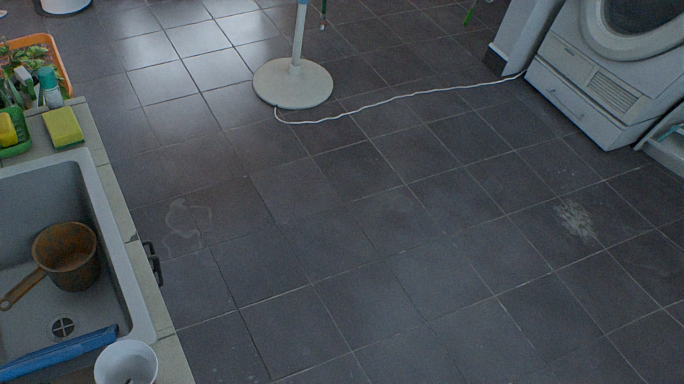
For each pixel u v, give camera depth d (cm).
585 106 222.4
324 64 254.5
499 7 291.8
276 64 248.4
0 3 291.1
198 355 166.7
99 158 96.4
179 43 264.3
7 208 99.2
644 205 204.7
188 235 194.5
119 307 106.8
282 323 173.4
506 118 233.6
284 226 197.0
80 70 251.6
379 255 189.5
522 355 167.0
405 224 197.6
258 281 182.9
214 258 188.5
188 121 230.5
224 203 203.5
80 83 245.7
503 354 167.2
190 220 198.6
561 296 179.7
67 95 145.3
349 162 216.3
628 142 221.9
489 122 231.6
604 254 190.3
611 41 200.2
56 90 99.1
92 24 275.2
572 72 223.0
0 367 76.0
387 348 168.4
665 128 215.5
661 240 194.4
